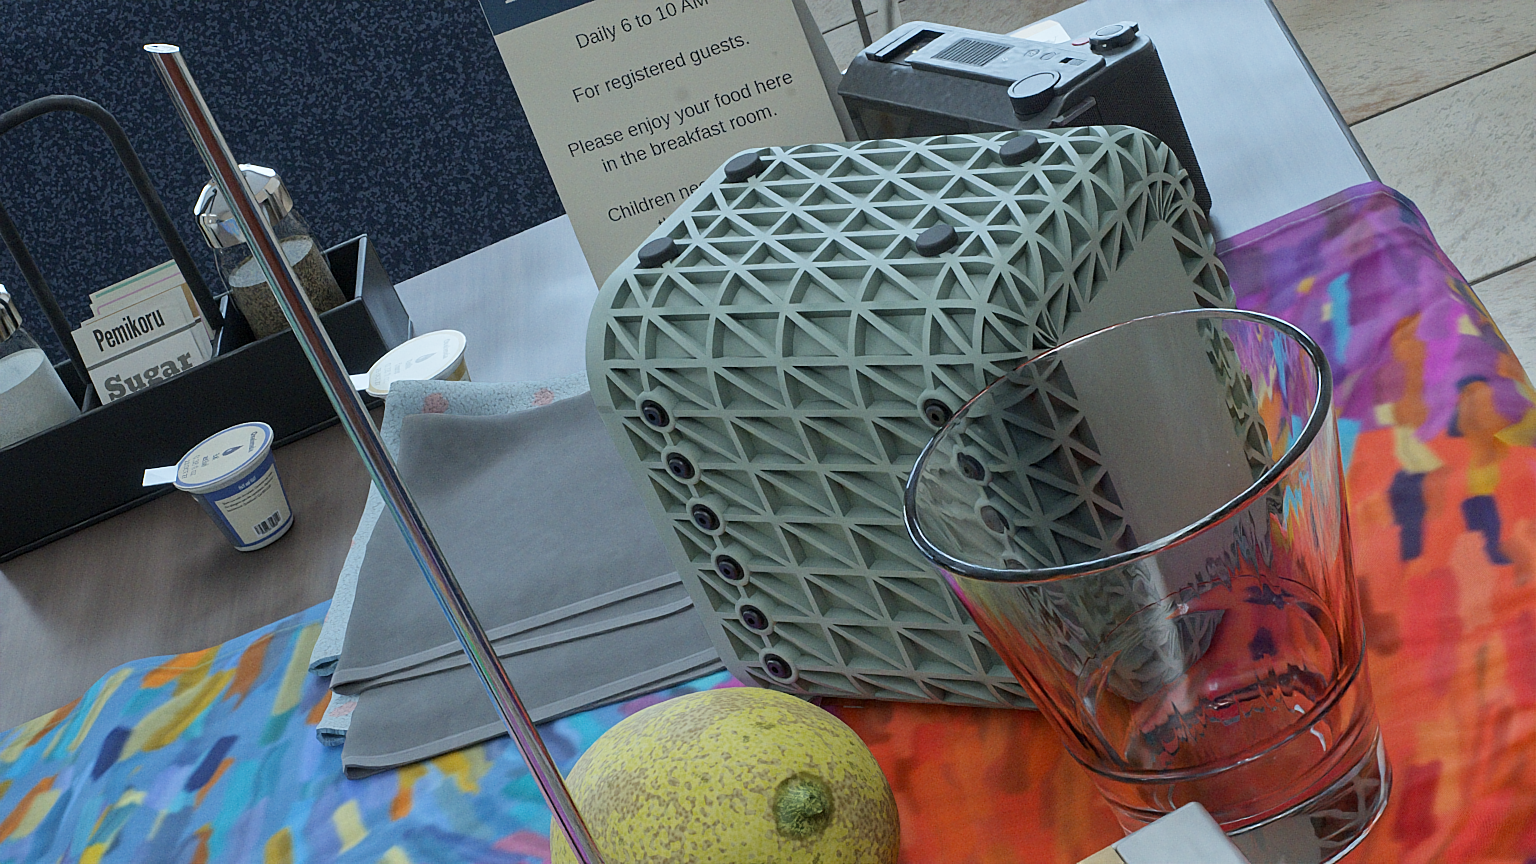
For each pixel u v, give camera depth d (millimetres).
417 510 683
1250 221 1042
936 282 786
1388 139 2754
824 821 755
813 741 764
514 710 705
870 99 1086
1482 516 853
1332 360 950
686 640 950
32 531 1191
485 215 1556
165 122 1538
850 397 803
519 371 1159
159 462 1182
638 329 847
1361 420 917
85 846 984
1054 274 790
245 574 1110
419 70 1536
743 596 870
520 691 962
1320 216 1024
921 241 797
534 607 990
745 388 821
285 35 1529
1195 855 711
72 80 1530
